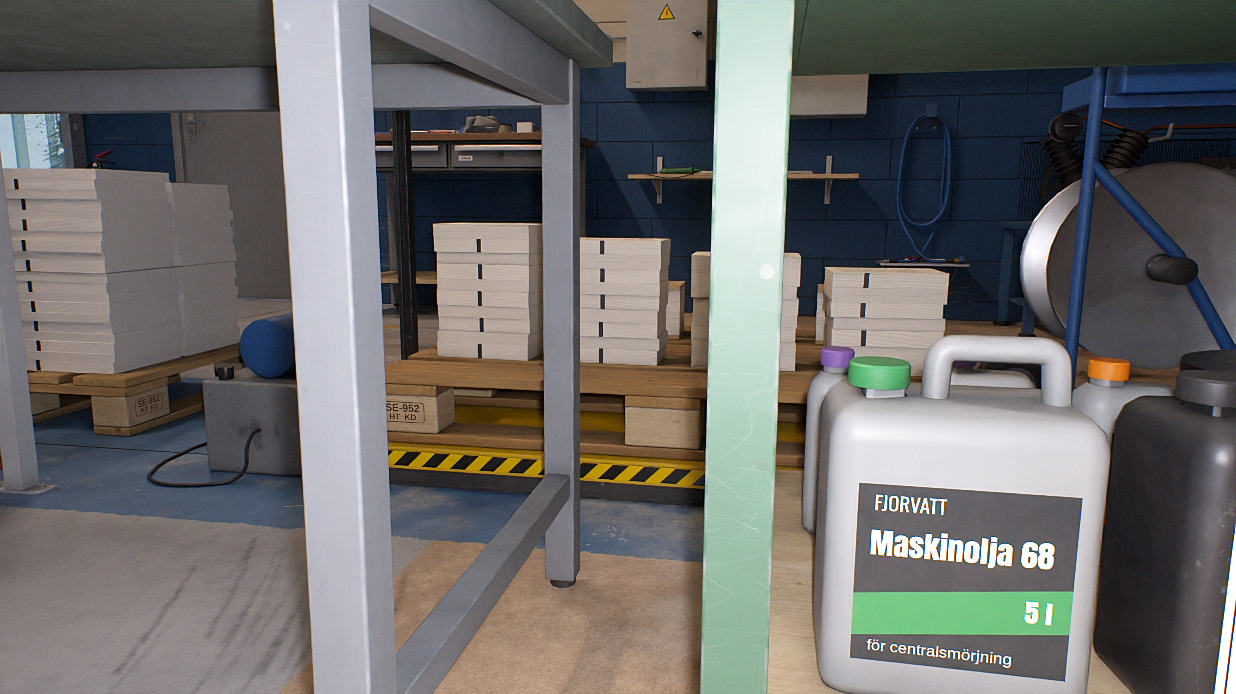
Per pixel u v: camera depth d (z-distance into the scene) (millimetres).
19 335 1622
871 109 4107
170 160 4886
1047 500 579
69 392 2051
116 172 2055
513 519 1035
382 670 615
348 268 545
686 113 4280
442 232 1794
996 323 4021
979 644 605
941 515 595
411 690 680
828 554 626
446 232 1792
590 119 4379
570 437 1199
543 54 991
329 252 546
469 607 811
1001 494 585
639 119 4330
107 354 2073
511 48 872
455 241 1792
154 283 2201
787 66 487
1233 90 1621
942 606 606
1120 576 652
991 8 690
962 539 595
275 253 4857
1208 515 558
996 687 608
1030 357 620
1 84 1287
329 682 600
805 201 4238
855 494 605
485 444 1645
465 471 1636
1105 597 674
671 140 4317
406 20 625
